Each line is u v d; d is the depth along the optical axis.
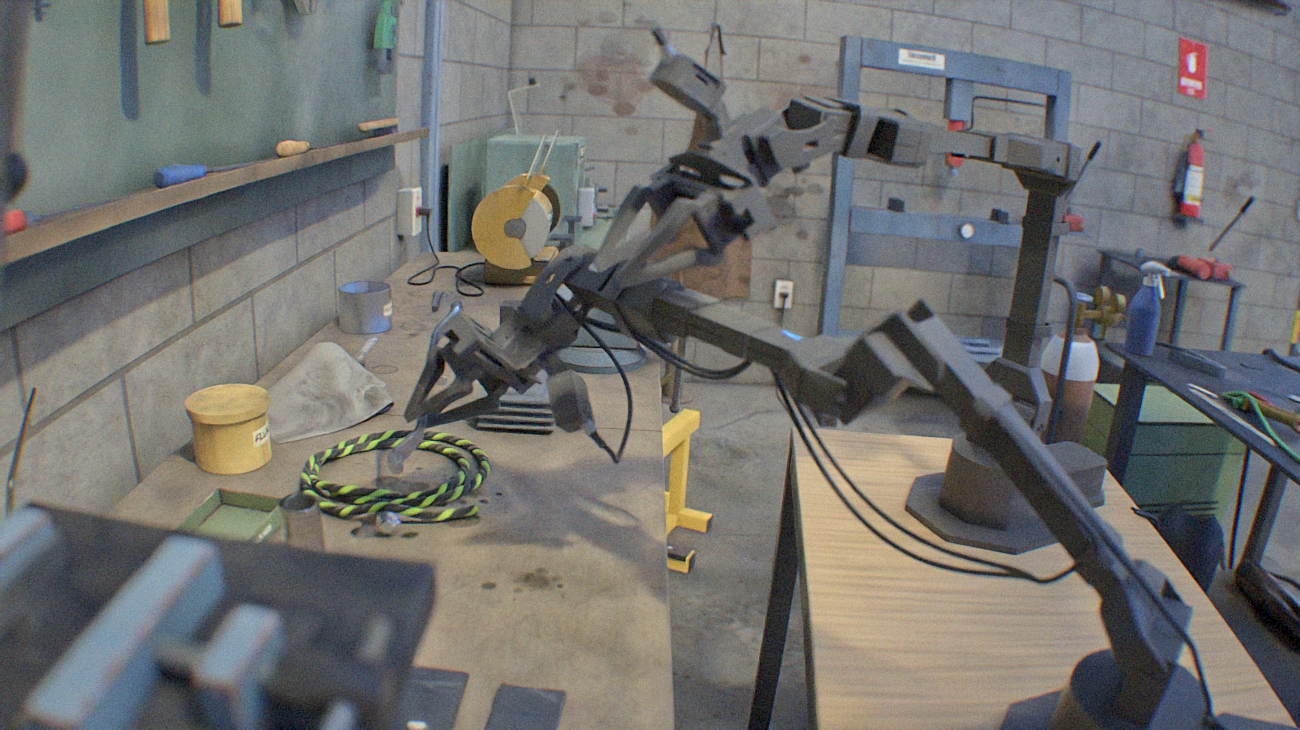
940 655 0.703
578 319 0.819
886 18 3.539
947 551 0.607
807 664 0.752
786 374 0.640
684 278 3.821
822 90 3.647
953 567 0.606
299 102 1.350
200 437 0.921
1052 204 0.855
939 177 3.747
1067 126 3.344
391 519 0.830
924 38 3.559
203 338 1.115
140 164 0.869
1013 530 0.911
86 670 0.198
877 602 0.791
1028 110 3.636
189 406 0.922
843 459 1.122
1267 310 3.883
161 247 0.943
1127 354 1.751
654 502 0.950
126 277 0.894
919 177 3.750
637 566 0.817
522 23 3.582
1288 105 3.527
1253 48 3.450
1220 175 3.674
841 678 0.676
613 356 0.834
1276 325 3.907
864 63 3.304
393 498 0.898
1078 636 0.715
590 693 0.628
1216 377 1.612
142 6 0.809
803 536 0.920
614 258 0.691
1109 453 1.856
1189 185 3.594
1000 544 0.881
